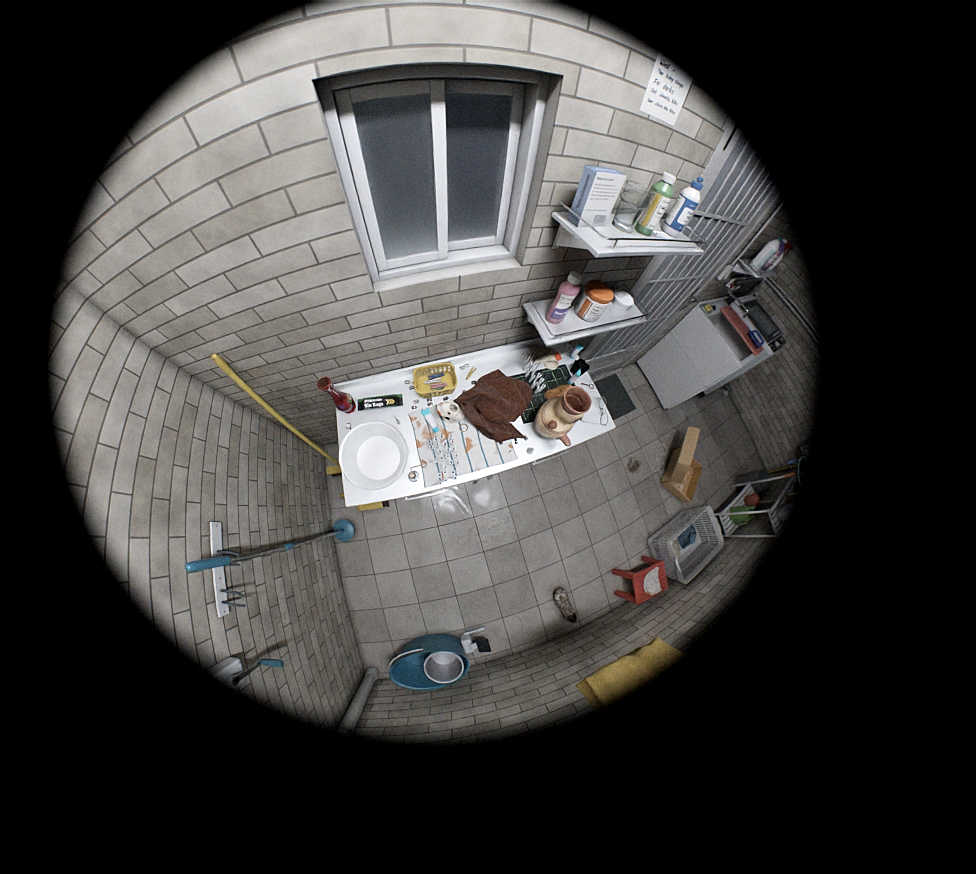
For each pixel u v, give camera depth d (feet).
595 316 2.388
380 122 1.079
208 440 2.245
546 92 0.960
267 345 2.218
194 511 1.690
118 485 0.995
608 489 4.690
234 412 2.869
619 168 1.338
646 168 1.320
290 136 0.877
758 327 3.379
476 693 2.131
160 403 1.676
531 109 1.097
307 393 3.252
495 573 4.024
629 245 1.438
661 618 2.209
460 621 3.506
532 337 3.417
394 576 4.077
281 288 1.723
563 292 2.099
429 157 1.347
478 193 1.758
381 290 2.069
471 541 4.426
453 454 2.804
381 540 4.494
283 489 3.477
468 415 2.736
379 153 1.253
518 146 1.418
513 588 3.813
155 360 1.693
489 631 3.339
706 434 4.951
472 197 1.783
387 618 3.569
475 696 2.063
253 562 2.164
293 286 1.747
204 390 2.376
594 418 2.908
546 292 2.587
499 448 2.806
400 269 2.099
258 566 2.208
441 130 1.176
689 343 4.367
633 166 1.314
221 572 1.621
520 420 2.977
